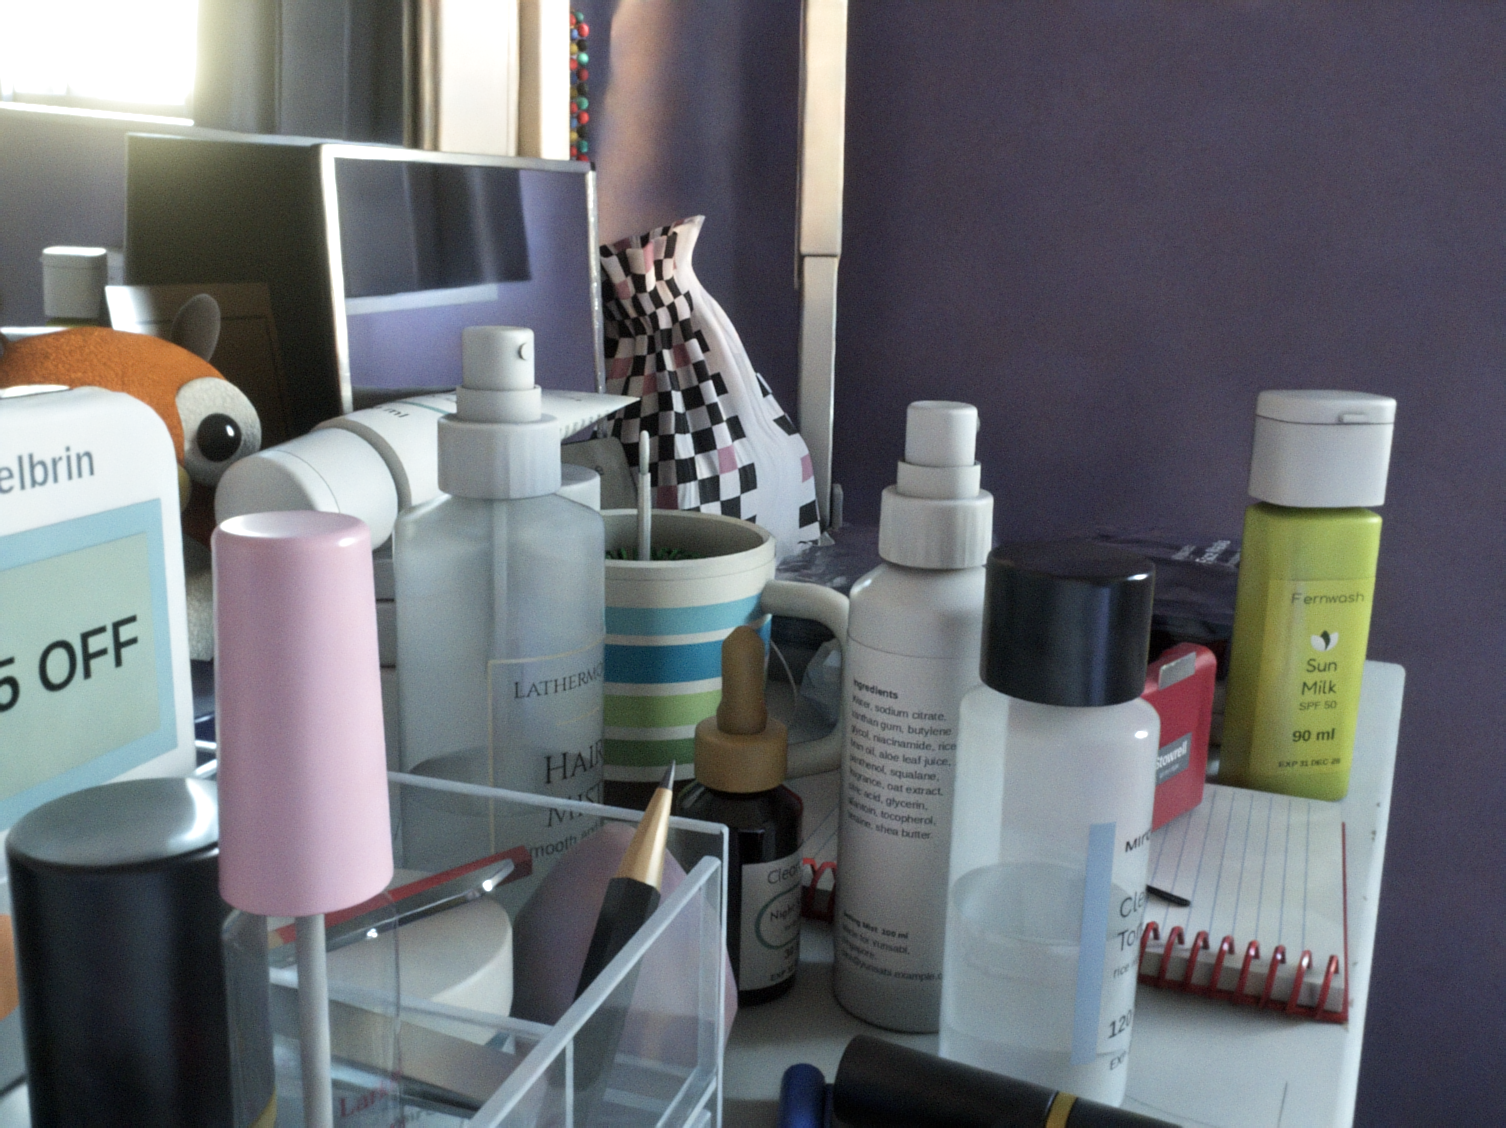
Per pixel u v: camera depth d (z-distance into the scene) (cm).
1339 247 117.4
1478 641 118.8
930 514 34.1
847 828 36.4
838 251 77.7
